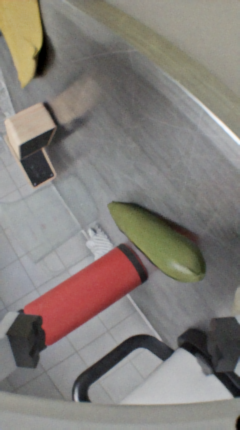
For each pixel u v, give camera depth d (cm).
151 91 14.9
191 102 12.7
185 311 33.3
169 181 19.4
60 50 21.8
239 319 9.2
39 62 28.5
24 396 5.2
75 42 18.7
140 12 23.0
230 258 17.6
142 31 14.5
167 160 18.0
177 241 18.9
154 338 34.6
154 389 28.3
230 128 11.7
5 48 38.7
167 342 58.2
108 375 58.0
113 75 17.3
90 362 58.9
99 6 15.7
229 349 8.3
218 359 8.5
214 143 13.0
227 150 12.5
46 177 60.8
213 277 21.4
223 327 8.9
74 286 36.1
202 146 14.0
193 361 28.9
